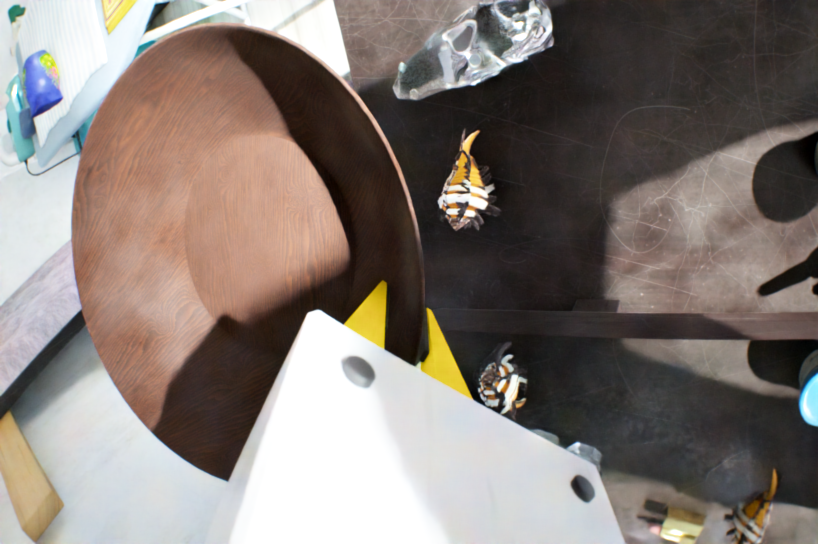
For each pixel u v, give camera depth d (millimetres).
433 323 190
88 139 183
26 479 439
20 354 671
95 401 702
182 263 240
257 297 236
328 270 225
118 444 565
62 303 761
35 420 689
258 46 168
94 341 207
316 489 57
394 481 66
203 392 231
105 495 467
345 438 68
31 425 674
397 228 182
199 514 419
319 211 219
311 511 54
